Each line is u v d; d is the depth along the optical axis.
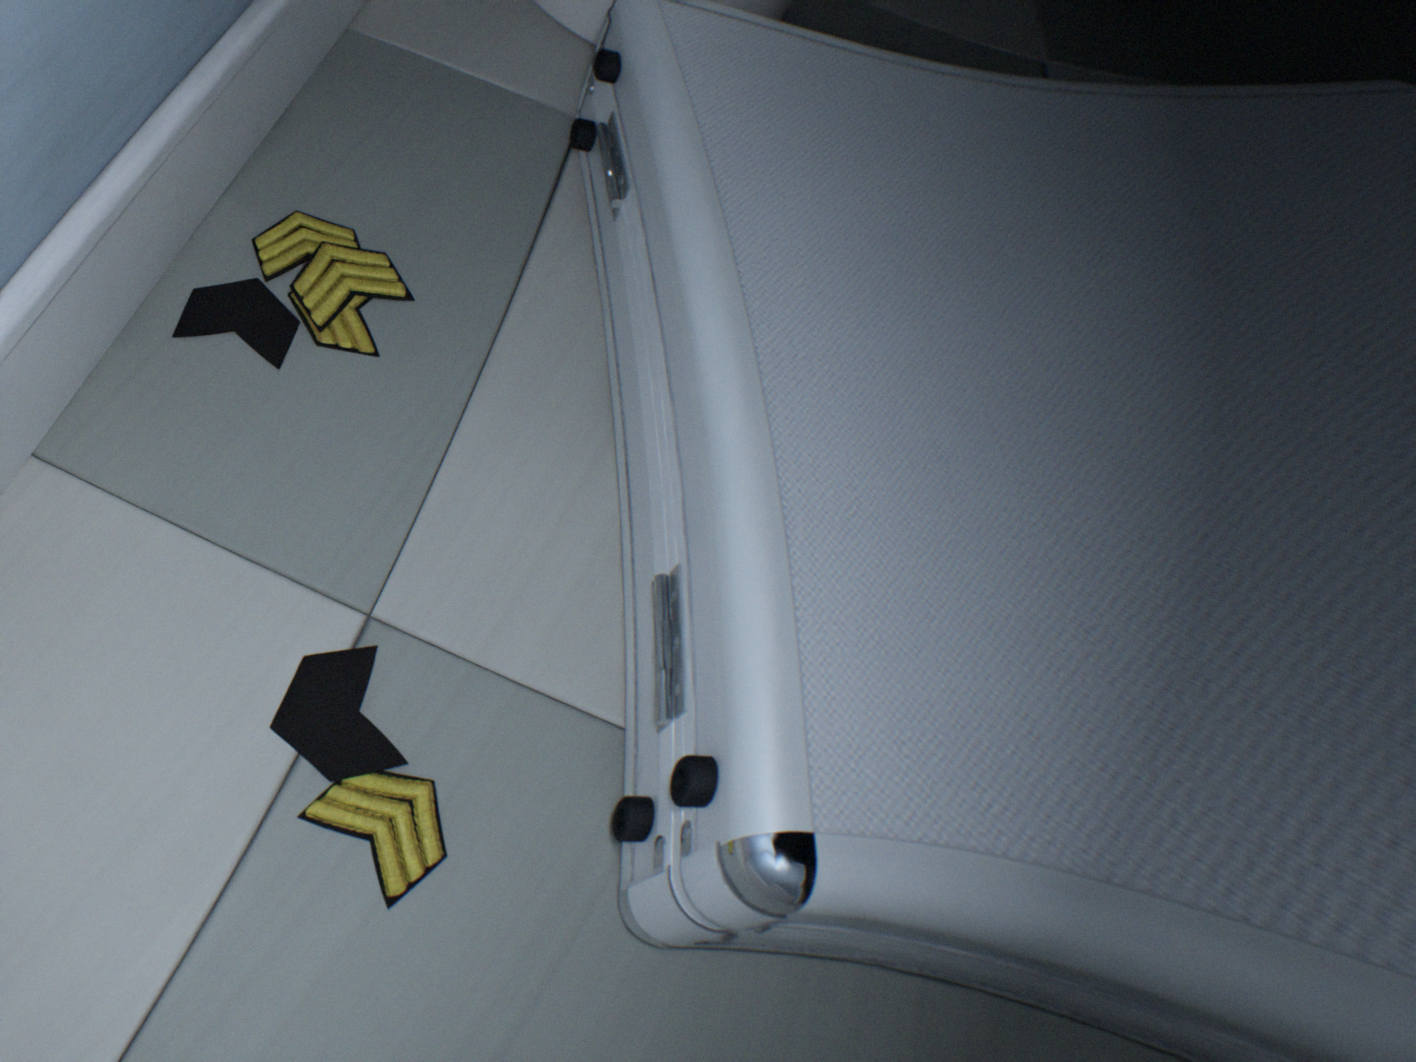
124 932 0.295
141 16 0.341
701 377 0.315
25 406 0.369
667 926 0.262
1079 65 0.598
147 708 0.340
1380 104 0.402
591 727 0.335
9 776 0.325
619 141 0.424
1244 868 0.219
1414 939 0.215
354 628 0.358
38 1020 0.277
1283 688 0.245
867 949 0.251
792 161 0.369
